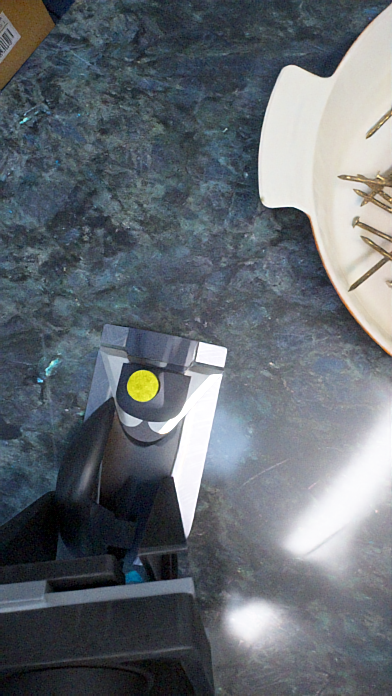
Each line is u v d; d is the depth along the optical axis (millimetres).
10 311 322
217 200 313
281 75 261
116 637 174
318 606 292
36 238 324
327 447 297
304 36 314
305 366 302
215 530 301
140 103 322
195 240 313
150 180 318
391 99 301
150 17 325
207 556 300
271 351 304
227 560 299
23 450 316
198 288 311
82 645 174
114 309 316
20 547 233
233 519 300
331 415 298
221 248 311
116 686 176
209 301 310
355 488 294
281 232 308
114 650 172
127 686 179
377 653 288
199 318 310
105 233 319
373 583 290
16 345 320
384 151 300
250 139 314
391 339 277
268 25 317
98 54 327
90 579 189
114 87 325
